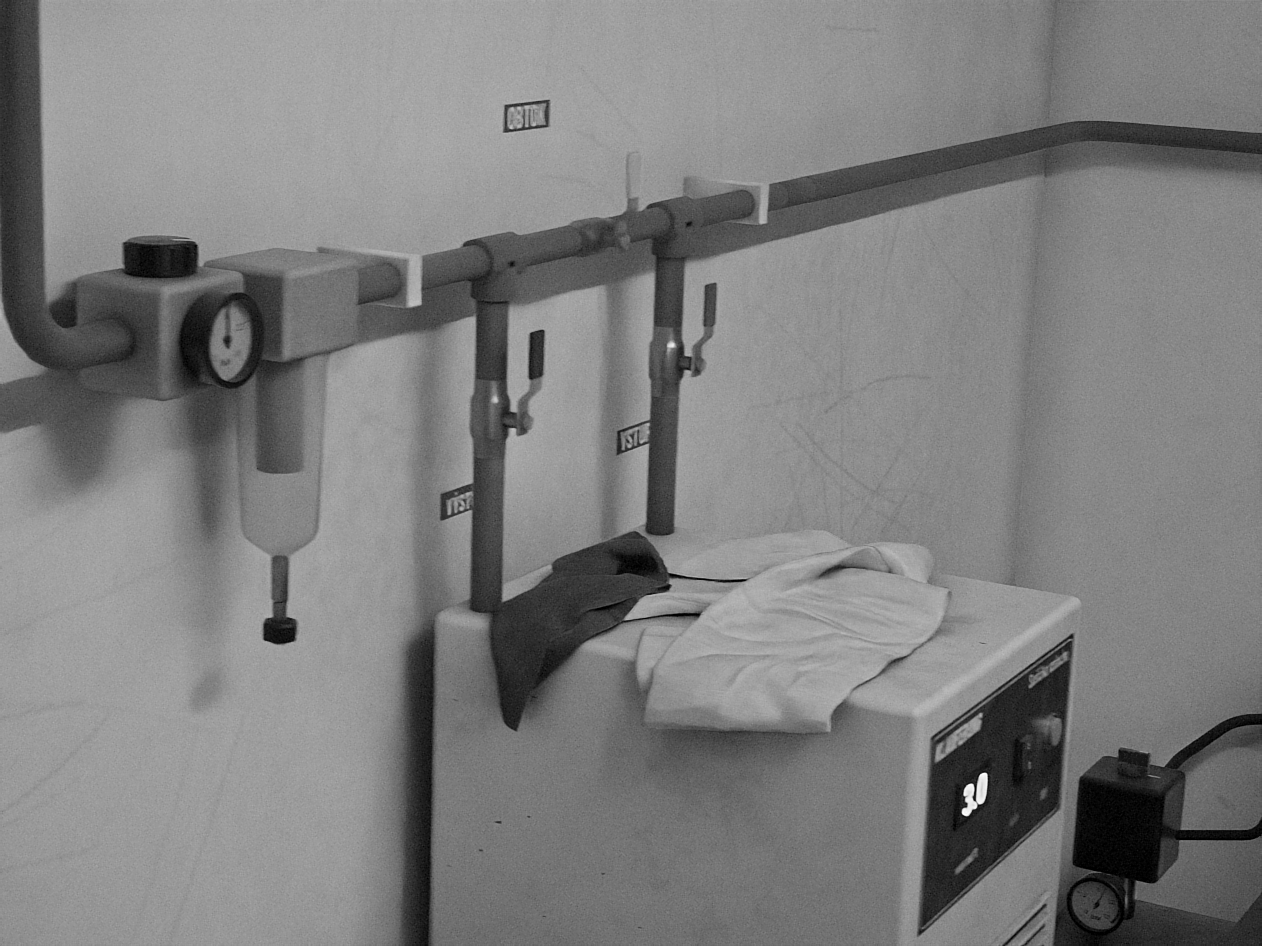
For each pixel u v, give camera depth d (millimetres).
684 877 1820
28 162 1372
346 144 1754
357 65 1752
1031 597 1979
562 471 2095
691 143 2214
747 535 2438
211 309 1463
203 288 1484
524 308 2001
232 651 1722
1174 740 3103
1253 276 2944
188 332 1466
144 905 1677
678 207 2055
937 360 2819
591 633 1834
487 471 1860
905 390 2747
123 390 1482
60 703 1570
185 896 1716
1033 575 3153
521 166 1966
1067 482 3107
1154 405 3033
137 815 1656
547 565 2025
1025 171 2983
